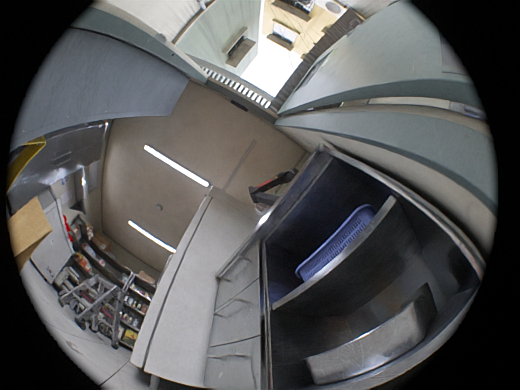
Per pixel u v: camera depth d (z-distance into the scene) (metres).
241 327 0.406
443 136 0.077
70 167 0.981
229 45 2.699
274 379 0.184
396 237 0.291
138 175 2.278
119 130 1.935
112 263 2.390
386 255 0.318
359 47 0.334
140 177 2.293
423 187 0.163
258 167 2.229
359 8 0.694
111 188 2.384
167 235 2.784
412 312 0.102
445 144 0.074
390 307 0.343
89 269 1.709
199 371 0.329
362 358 0.115
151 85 0.799
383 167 0.294
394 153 0.190
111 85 0.459
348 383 0.070
